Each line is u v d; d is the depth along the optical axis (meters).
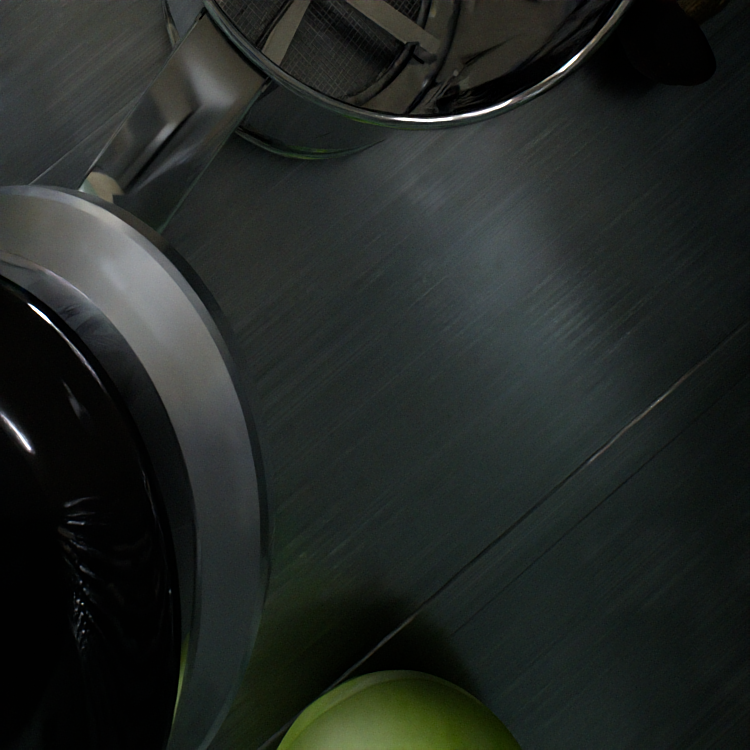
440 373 0.296
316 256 0.300
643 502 0.292
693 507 0.292
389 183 0.302
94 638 0.069
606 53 0.306
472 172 0.303
